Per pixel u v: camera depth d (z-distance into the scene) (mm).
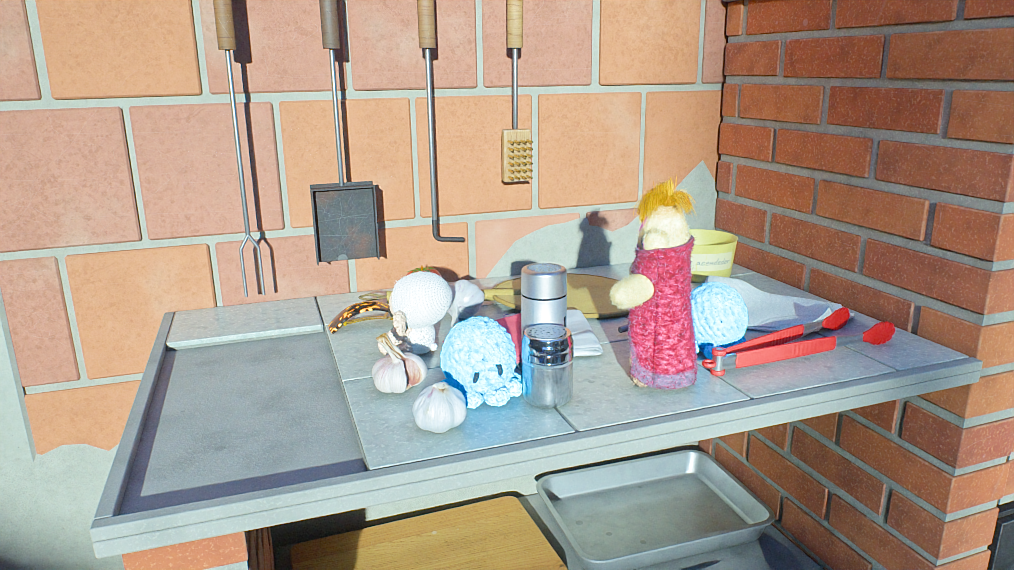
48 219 974
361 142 1088
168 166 1006
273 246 1086
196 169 1019
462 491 1300
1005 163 787
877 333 877
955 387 875
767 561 1150
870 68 948
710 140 1287
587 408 733
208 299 1071
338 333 954
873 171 966
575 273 1219
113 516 564
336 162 1083
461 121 1130
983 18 795
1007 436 903
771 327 935
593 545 1195
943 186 864
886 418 985
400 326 815
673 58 1217
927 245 898
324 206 1040
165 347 925
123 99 973
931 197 885
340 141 1022
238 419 745
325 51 1038
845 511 1074
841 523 1085
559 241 1232
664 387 757
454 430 692
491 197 1179
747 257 1239
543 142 1180
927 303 907
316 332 991
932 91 865
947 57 837
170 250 1036
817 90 1041
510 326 899
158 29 958
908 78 894
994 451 902
